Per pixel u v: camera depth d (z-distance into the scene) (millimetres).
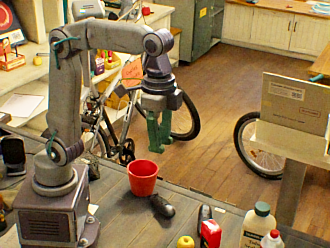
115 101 3735
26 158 1741
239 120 3094
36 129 3450
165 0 4688
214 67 4908
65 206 1173
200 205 1531
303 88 1289
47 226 1203
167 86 883
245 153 3201
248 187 3069
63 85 1035
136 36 870
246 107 4104
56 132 1110
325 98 1274
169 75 890
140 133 3645
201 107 4076
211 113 3982
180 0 4603
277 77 1308
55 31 969
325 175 3219
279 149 1449
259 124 1458
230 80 4618
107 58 3463
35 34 3026
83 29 934
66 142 1112
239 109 4065
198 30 4765
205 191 3016
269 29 5189
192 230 1424
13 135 1595
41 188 1197
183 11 4640
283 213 1673
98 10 1415
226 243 1379
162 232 1412
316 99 1292
